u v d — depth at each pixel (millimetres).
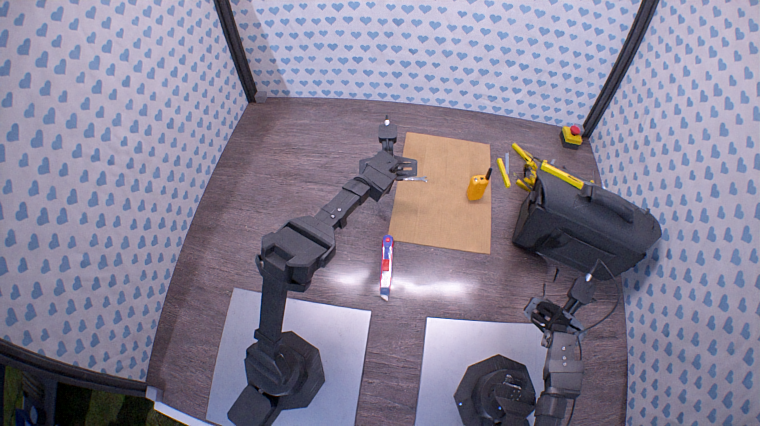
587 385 703
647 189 760
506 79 1051
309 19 940
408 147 1105
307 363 749
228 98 1095
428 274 887
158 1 588
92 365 504
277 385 655
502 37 907
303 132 1154
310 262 495
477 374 730
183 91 823
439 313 833
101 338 553
